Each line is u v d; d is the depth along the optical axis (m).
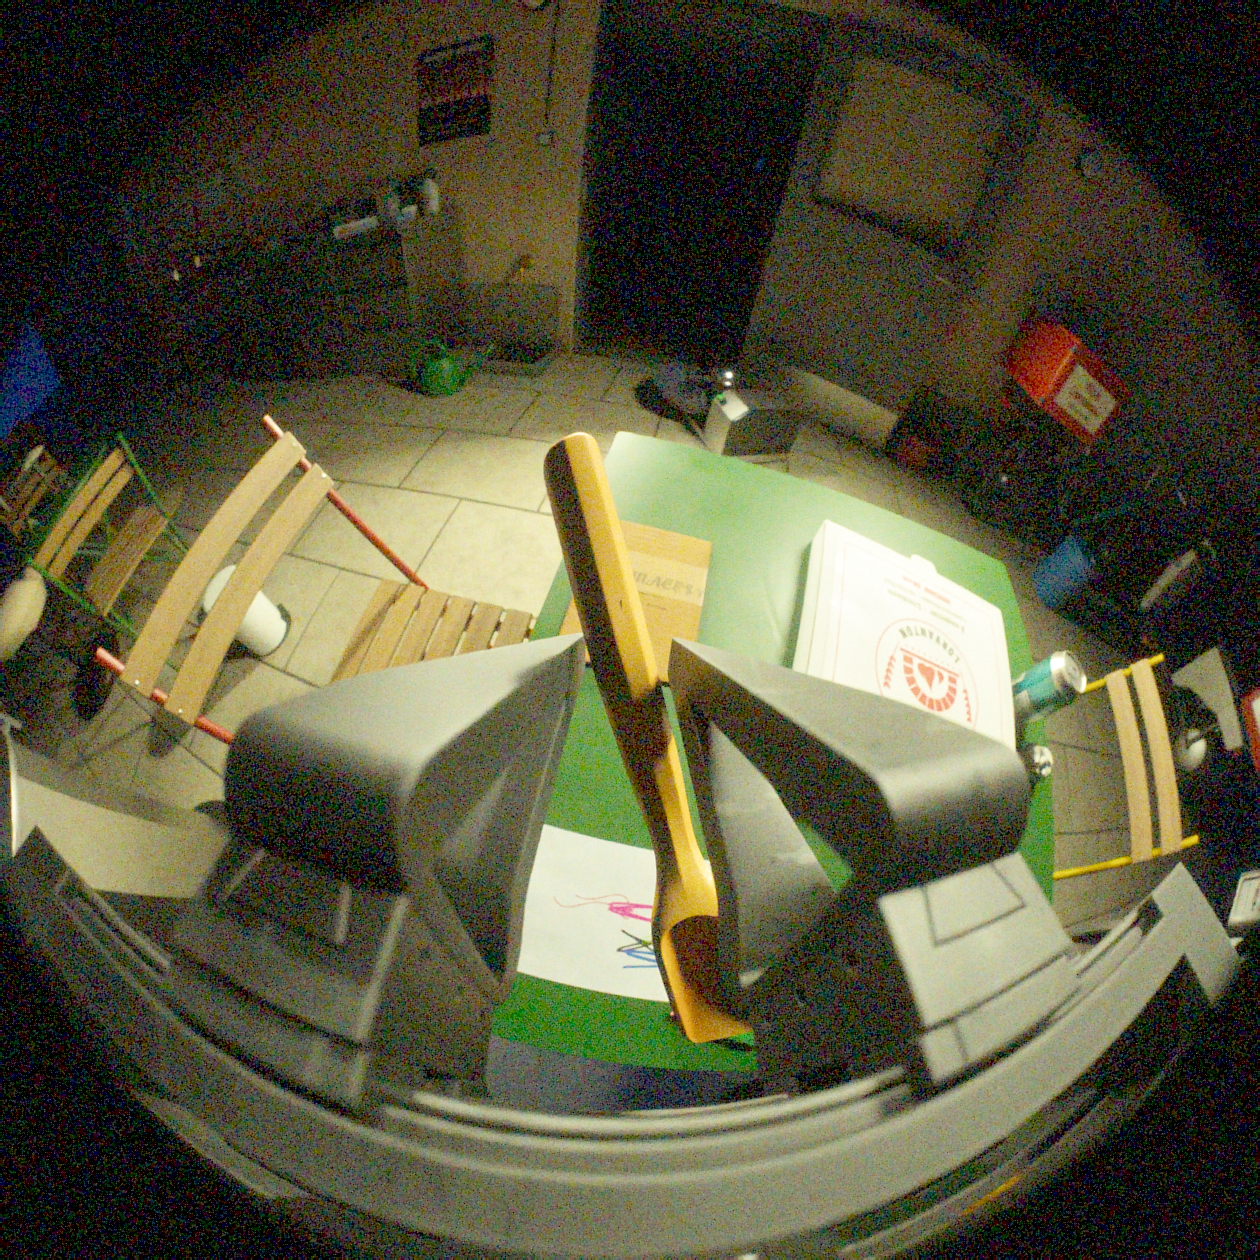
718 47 0.951
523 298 1.766
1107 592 1.856
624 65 1.312
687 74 1.624
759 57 0.993
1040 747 0.353
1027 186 0.518
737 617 0.426
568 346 2.023
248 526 1.267
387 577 1.221
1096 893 0.832
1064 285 0.808
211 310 1.540
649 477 0.517
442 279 1.526
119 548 0.627
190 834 0.519
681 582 0.435
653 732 0.091
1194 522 1.168
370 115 0.674
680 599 0.424
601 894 0.288
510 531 1.359
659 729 0.091
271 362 1.737
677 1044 0.226
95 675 0.728
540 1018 0.229
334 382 1.845
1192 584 1.130
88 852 0.207
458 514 1.377
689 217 4.969
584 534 0.077
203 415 1.721
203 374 2.089
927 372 1.602
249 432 1.595
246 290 1.225
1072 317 0.911
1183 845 0.228
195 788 0.770
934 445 1.809
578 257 1.546
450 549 1.298
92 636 0.864
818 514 0.524
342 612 1.139
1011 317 1.122
